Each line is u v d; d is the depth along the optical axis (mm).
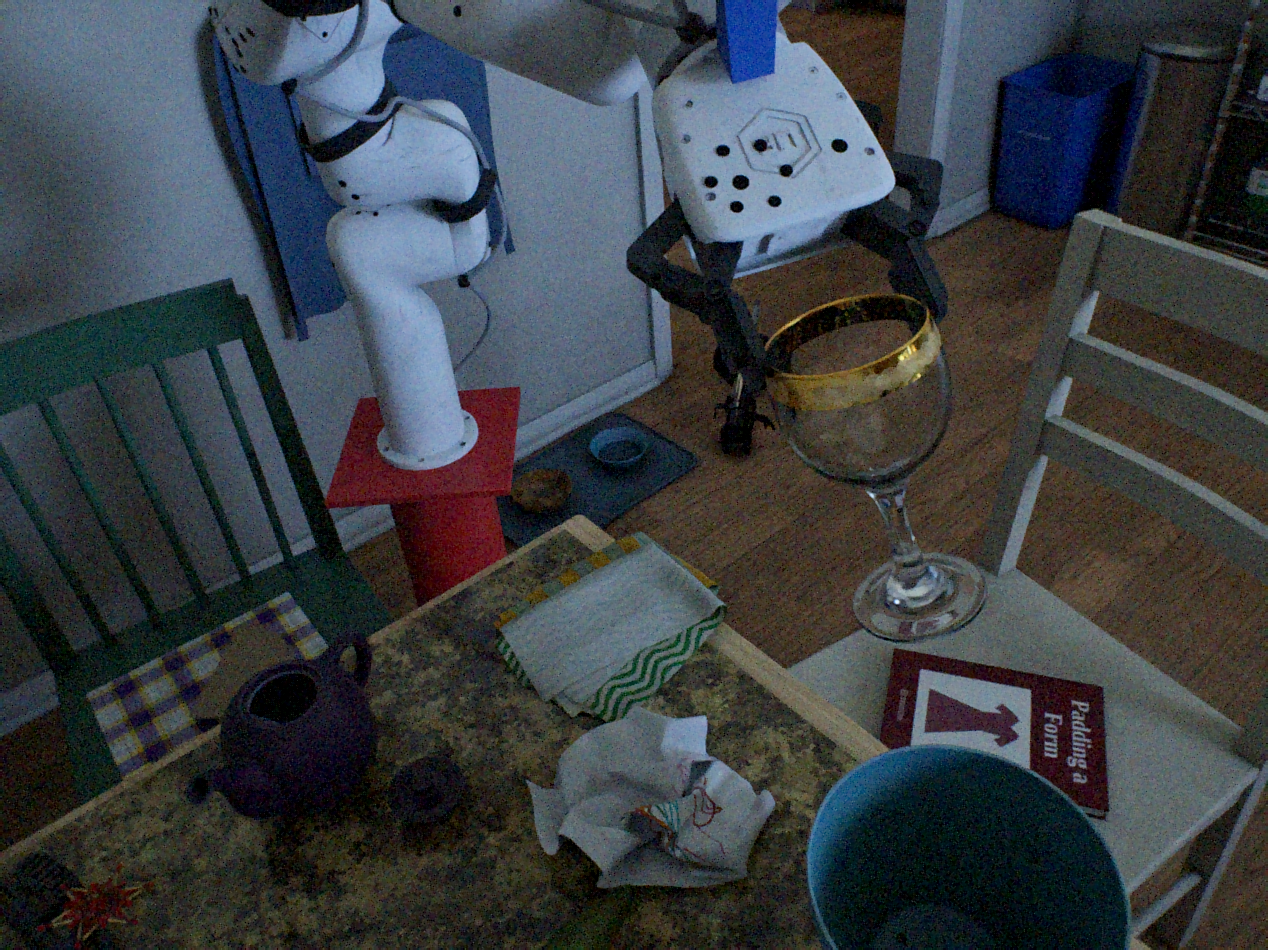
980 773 661
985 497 2169
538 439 2409
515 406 1315
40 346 1178
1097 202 3231
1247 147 2980
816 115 492
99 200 1565
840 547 2074
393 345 1128
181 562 1364
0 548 1227
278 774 728
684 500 2225
